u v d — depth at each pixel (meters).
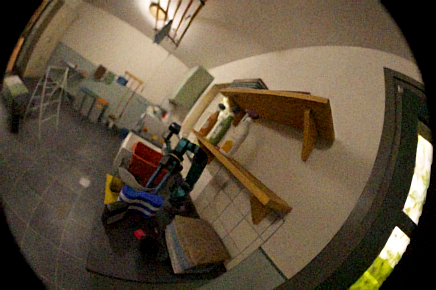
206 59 2.387
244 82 0.818
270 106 0.645
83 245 0.594
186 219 0.589
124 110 3.166
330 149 0.449
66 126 1.577
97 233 0.320
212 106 2.092
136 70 2.927
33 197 0.375
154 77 3.201
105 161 1.920
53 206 0.581
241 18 0.978
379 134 0.256
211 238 0.550
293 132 0.646
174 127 0.944
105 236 0.339
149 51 2.866
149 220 0.604
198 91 2.120
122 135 3.118
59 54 1.510
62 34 1.182
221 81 1.828
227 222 0.663
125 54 2.622
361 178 0.285
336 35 0.473
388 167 0.185
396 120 0.170
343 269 0.153
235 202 0.701
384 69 0.206
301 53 0.842
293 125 0.635
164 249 0.447
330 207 0.346
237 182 0.766
